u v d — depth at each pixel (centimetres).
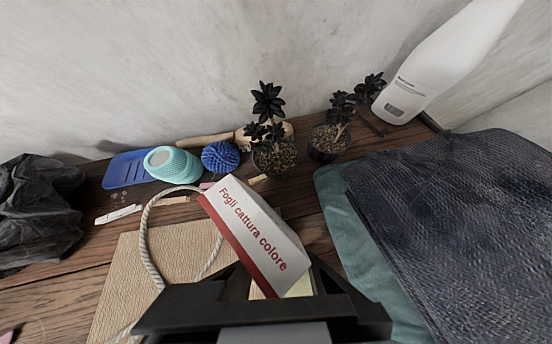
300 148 27.4
